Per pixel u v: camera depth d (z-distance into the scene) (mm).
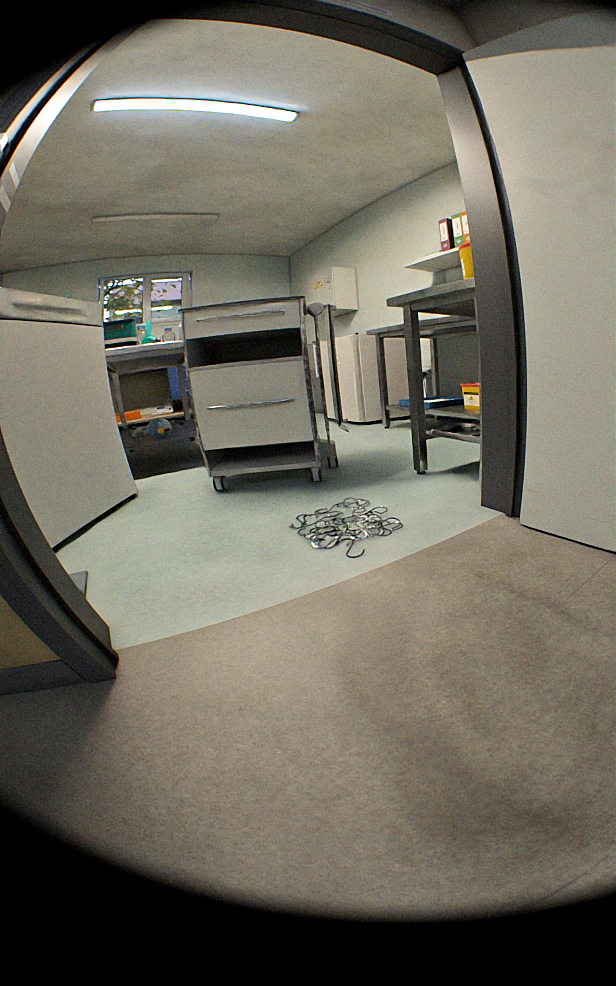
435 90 869
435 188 2066
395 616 582
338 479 1409
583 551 756
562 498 801
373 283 3002
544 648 461
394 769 244
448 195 2018
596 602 560
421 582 692
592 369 659
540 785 193
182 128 920
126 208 1757
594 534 753
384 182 2189
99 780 120
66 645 295
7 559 250
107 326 1180
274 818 142
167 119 773
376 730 316
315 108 1008
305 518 1040
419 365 1280
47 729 171
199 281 3534
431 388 2861
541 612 557
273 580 703
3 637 232
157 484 1402
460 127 608
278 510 1105
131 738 225
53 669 275
